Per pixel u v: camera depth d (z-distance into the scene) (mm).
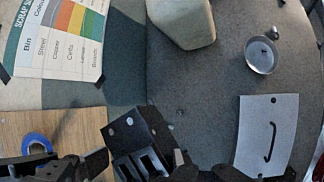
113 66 337
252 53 279
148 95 462
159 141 102
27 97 144
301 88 185
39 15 146
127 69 387
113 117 329
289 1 169
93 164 79
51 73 188
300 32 170
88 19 255
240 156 226
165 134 126
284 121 173
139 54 443
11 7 82
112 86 332
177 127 398
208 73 352
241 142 230
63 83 212
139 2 445
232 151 295
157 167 83
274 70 242
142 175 90
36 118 149
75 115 222
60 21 192
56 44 193
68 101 221
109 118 317
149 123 104
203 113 356
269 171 173
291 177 129
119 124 106
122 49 368
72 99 230
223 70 328
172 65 415
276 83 239
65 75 215
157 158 84
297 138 177
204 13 184
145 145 97
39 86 166
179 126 395
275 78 241
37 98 162
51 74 188
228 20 313
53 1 165
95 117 266
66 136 198
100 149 95
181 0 164
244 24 286
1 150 73
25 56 137
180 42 293
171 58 418
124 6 370
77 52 239
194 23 210
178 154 84
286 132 166
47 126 166
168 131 142
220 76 333
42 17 153
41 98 169
